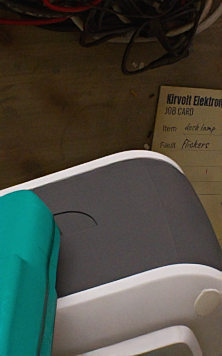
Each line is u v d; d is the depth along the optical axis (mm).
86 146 518
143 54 516
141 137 538
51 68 487
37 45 477
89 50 496
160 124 539
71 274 149
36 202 144
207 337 153
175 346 147
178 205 160
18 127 489
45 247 137
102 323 144
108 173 170
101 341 146
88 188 168
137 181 165
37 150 501
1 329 111
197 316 147
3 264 124
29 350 114
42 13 411
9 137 488
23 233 136
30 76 481
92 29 452
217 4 532
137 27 440
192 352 150
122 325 145
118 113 522
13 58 472
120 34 444
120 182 166
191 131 555
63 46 486
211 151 570
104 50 501
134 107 527
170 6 459
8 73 473
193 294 145
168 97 535
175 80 536
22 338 114
